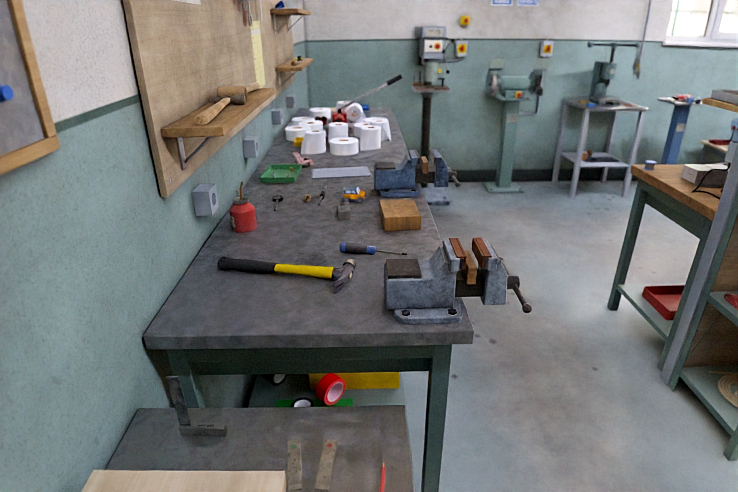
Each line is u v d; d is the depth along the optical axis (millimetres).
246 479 728
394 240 1438
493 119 4506
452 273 1023
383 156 2328
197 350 1067
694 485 1610
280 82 2735
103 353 861
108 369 877
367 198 1780
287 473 836
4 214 618
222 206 1641
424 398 2051
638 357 2264
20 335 644
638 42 3941
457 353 2327
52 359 713
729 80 4356
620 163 4267
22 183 655
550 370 2198
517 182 4756
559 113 4488
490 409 1983
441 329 1022
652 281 2926
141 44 984
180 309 1105
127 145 969
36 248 683
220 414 967
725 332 1955
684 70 4314
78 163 794
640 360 2243
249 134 2054
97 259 850
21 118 636
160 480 725
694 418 1895
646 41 4199
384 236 1466
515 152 4654
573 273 3038
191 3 1282
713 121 4533
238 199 1483
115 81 919
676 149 4179
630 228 2421
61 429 727
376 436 912
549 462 1730
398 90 4374
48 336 705
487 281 1037
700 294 1859
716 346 1988
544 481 1657
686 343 1951
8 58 608
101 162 868
